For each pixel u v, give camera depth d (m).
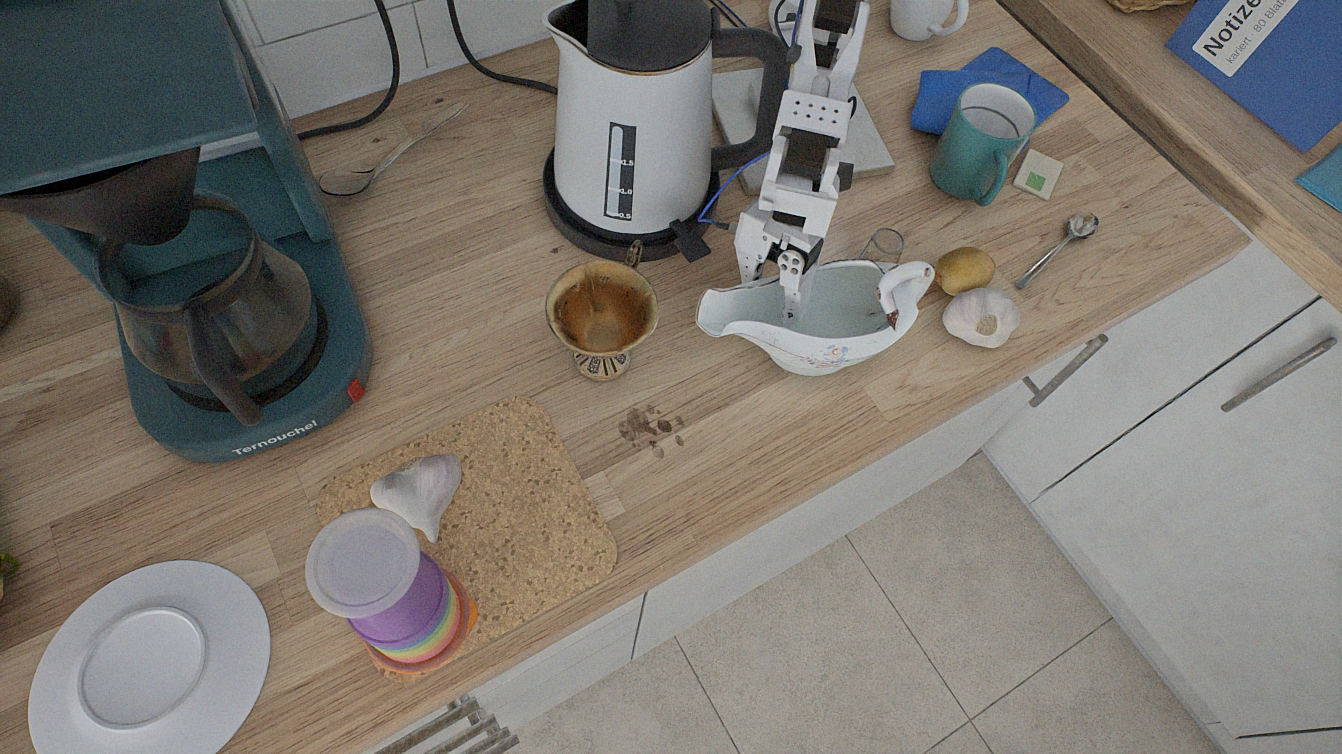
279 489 0.669
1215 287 1.053
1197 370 1.127
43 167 0.408
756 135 0.776
